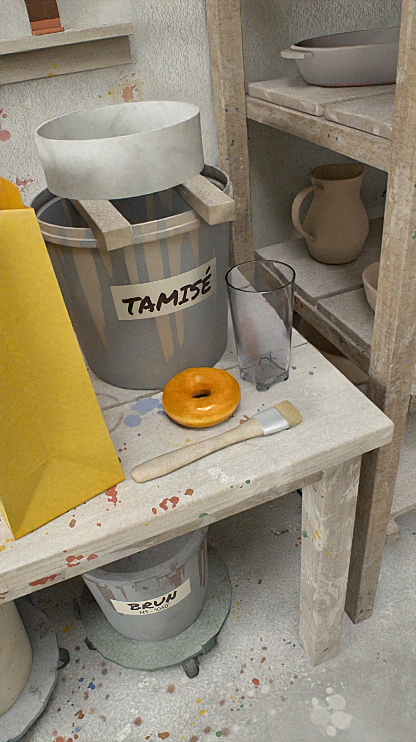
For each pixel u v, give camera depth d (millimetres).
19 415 535
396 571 1191
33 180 955
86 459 593
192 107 669
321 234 1015
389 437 673
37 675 999
